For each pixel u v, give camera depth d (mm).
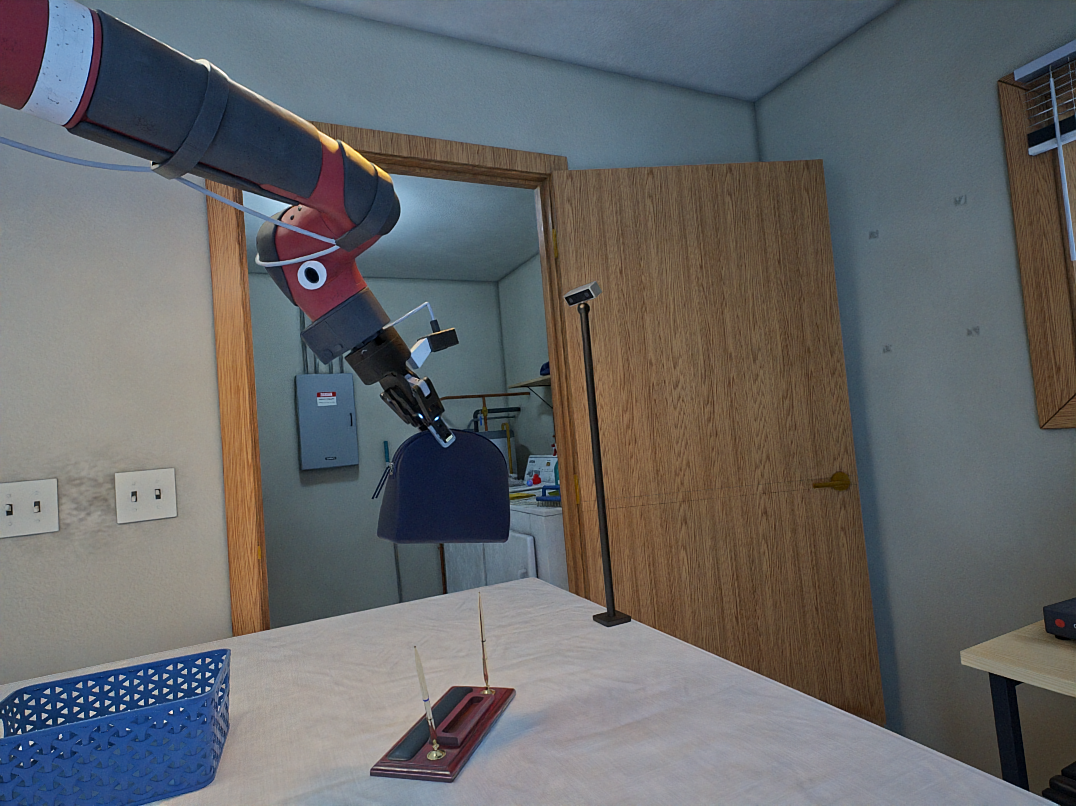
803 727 790
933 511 1852
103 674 900
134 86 456
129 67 451
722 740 774
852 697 1892
